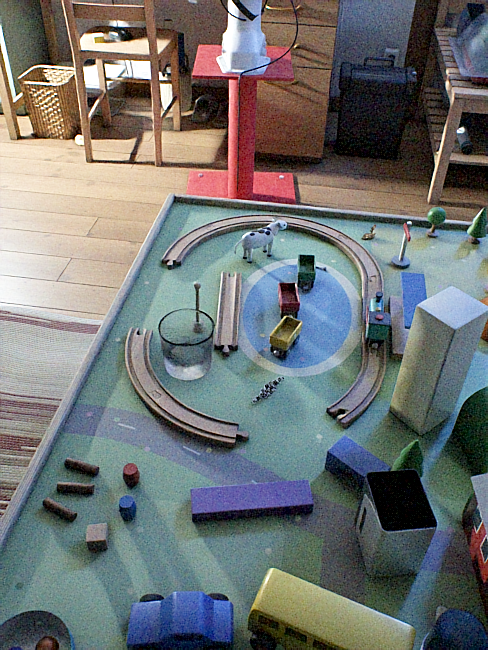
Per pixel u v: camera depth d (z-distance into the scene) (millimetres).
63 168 2698
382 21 2978
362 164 2799
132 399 963
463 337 815
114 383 988
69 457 862
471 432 870
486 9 2835
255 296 1173
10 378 1704
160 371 1012
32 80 2904
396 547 706
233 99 2218
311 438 912
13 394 1658
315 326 1109
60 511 796
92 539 754
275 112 2622
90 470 847
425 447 904
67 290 2026
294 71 2502
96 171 2683
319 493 839
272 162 2792
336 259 1276
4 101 2790
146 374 989
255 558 764
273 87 2556
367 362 1027
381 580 746
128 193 2539
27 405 1627
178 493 833
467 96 2231
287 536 788
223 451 889
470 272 1251
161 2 3076
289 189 2572
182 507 817
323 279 1220
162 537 783
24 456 1498
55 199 2486
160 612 672
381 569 737
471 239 1338
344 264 1262
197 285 1014
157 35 2686
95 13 2374
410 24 2968
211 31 3127
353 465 827
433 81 3118
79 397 963
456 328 788
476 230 1312
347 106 2706
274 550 773
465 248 1320
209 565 755
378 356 1034
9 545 769
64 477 849
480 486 751
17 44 2974
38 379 1701
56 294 2008
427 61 3011
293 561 762
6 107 2807
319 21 2369
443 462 884
